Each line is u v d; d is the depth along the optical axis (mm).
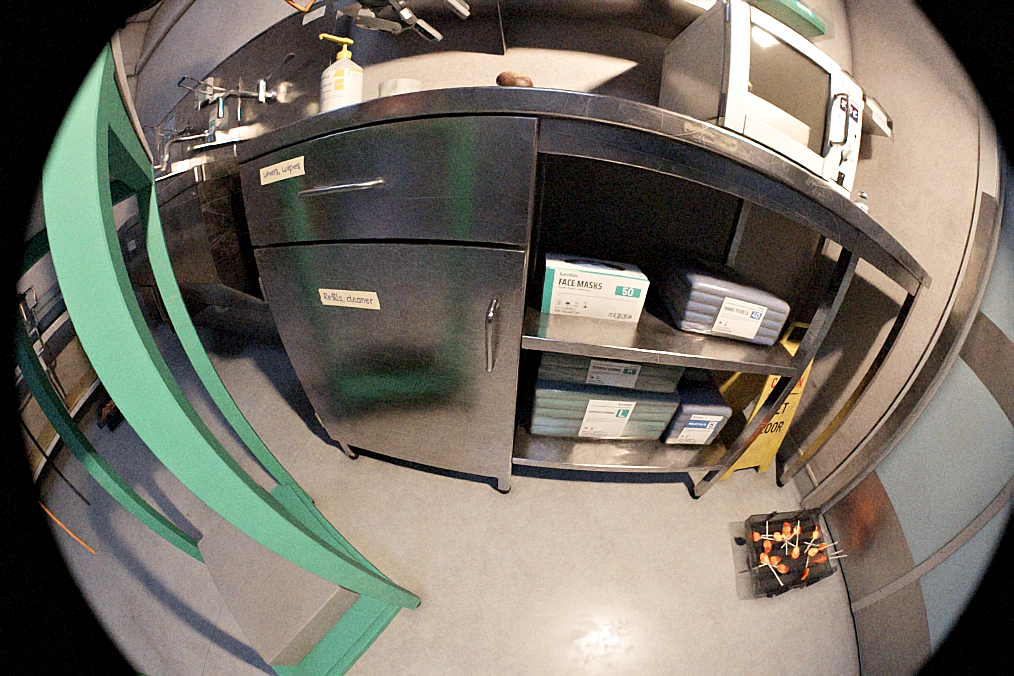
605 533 672
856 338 558
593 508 739
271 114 534
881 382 432
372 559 539
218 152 571
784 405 698
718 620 410
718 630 384
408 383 513
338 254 376
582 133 288
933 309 234
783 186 272
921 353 280
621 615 473
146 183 108
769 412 513
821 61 153
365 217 342
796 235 710
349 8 291
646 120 251
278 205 328
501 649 400
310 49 421
